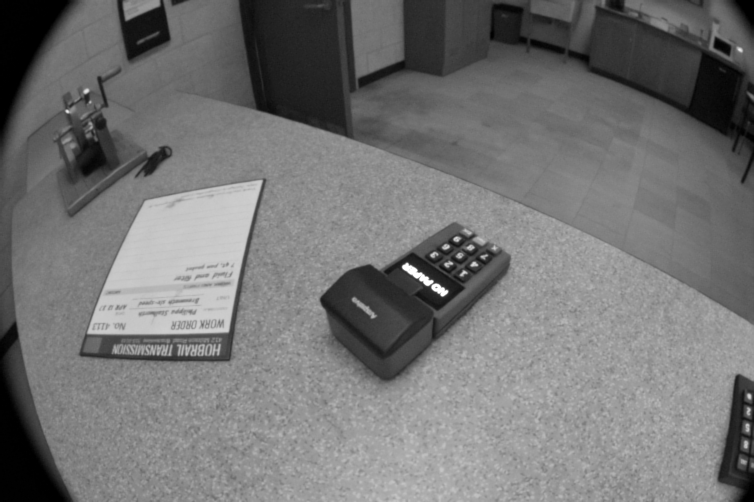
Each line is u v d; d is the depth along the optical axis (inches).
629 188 84.36
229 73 83.02
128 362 13.17
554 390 12.63
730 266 64.74
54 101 45.69
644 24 115.32
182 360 13.47
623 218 76.11
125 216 20.46
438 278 14.80
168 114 32.26
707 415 10.70
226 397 12.54
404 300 12.90
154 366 13.19
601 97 128.26
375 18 114.61
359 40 114.48
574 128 105.94
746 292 58.94
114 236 19.10
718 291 60.02
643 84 135.58
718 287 60.77
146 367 13.11
